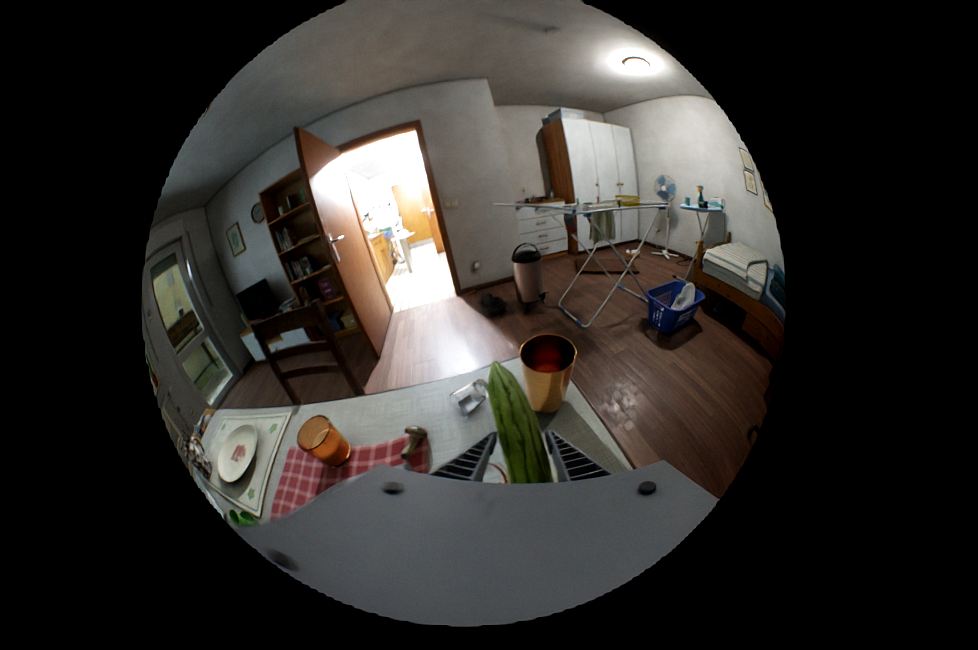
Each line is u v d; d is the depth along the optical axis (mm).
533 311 1904
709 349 856
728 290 880
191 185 701
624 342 1257
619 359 1149
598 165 2340
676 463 469
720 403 532
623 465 182
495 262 2481
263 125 943
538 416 299
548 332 1593
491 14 508
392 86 1358
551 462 226
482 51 1016
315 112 1262
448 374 1441
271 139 1250
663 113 1321
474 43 890
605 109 2211
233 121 566
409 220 5993
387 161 4171
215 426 300
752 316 611
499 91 1867
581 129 2085
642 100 1489
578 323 1567
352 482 52
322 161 1260
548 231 2834
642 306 1525
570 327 1574
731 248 943
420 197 5756
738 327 804
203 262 1402
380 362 1708
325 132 1511
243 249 1770
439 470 94
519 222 2720
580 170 2355
